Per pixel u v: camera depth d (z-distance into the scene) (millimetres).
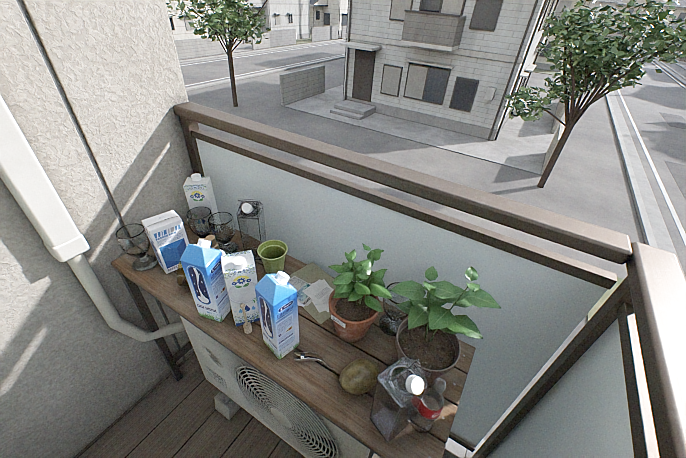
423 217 770
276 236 1154
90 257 997
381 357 814
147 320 1192
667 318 441
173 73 1012
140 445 1255
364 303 833
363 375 703
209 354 1158
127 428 1299
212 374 1278
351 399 726
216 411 1371
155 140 1040
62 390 1076
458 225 732
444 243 788
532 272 705
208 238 827
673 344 407
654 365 391
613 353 557
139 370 1332
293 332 774
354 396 732
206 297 812
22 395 973
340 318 762
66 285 967
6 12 671
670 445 320
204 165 1168
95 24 803
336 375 769
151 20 906
